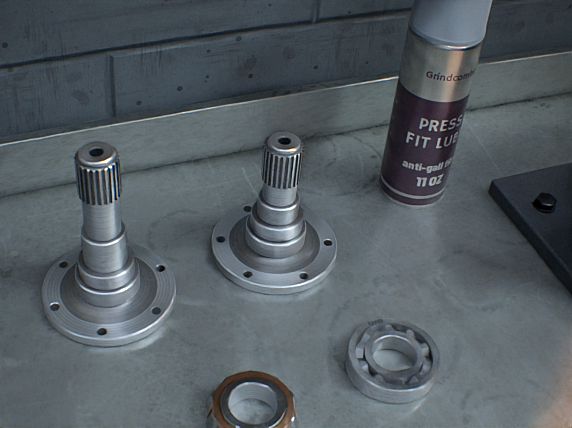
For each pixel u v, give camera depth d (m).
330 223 0.776
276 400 0.606
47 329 0.659
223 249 0.727
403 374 0.632
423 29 0.683
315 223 0.760
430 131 0.738
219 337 0.667
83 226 0.641
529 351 0.679
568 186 0.815
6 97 0.738
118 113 0.796
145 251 0.718
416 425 0.619
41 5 0.693
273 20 0.793
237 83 0.827
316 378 0.645
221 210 0.778
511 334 0.692
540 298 0.725
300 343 0.669
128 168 0.804
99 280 0.647
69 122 0.782
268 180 0.677
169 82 0.795
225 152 0.837
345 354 0.664
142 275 0.692
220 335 0.669
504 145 0.887
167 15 0.746
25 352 0.640
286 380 0.641
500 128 0.910
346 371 0.652
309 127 0.857
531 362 0.671
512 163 0.865
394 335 0.660
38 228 0.742
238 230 0.742
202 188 0.799
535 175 0.824
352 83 0.842
